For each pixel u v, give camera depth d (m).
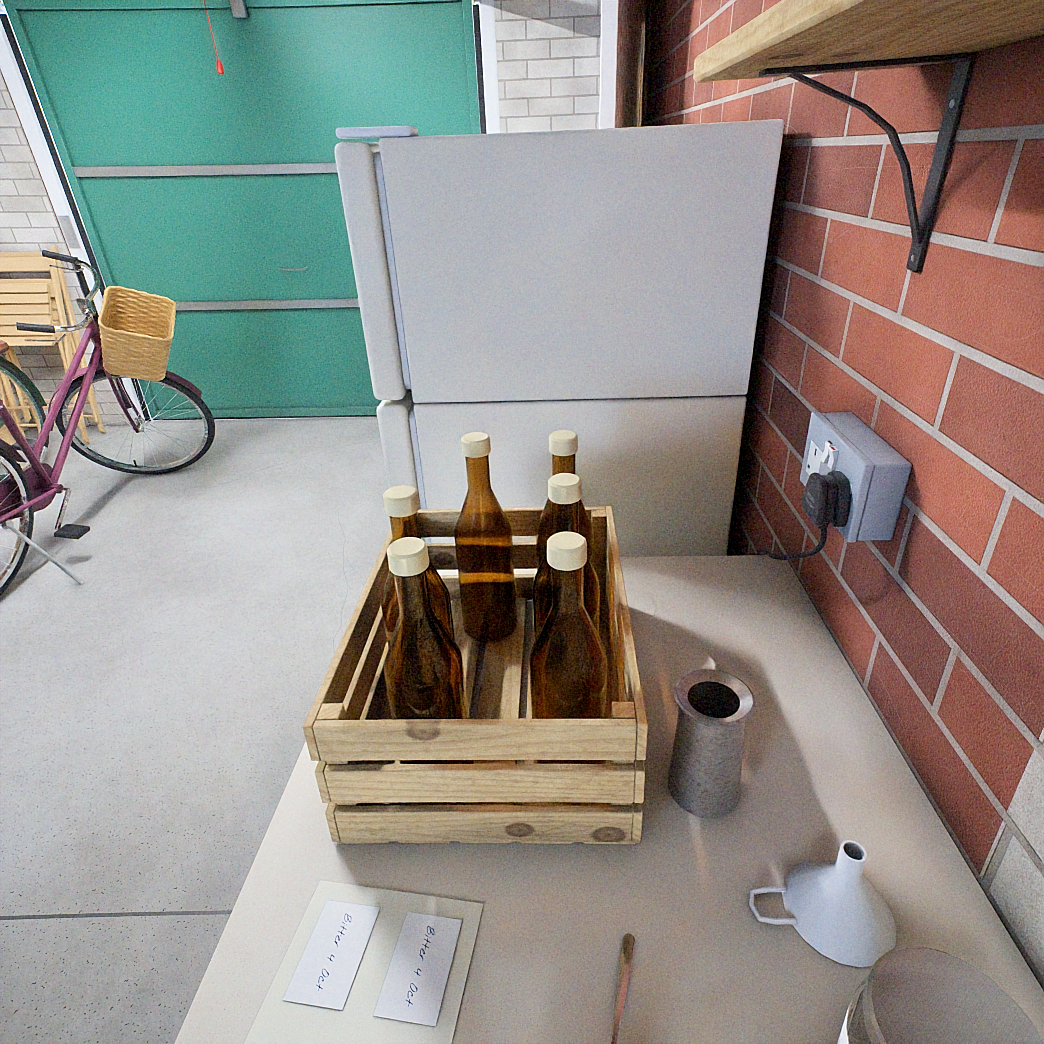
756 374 1.102
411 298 0.990
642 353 1.019
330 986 0.490
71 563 2.748
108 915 1.466
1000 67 0.508
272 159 3.520
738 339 1.005
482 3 3.136
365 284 0.983
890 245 0.664
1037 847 0.480
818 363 0.843
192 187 3.598
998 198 0.508
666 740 0.676
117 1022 1.290
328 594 2.483
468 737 0.521
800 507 0.911
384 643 0.733
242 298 3.863
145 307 3.037
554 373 1.038
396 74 3.325
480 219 0.936
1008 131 0.498
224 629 2.321
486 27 3.177
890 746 0.663
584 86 3.256
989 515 0.518
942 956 0.386
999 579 0.508
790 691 0.732
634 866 0.561
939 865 0.557
